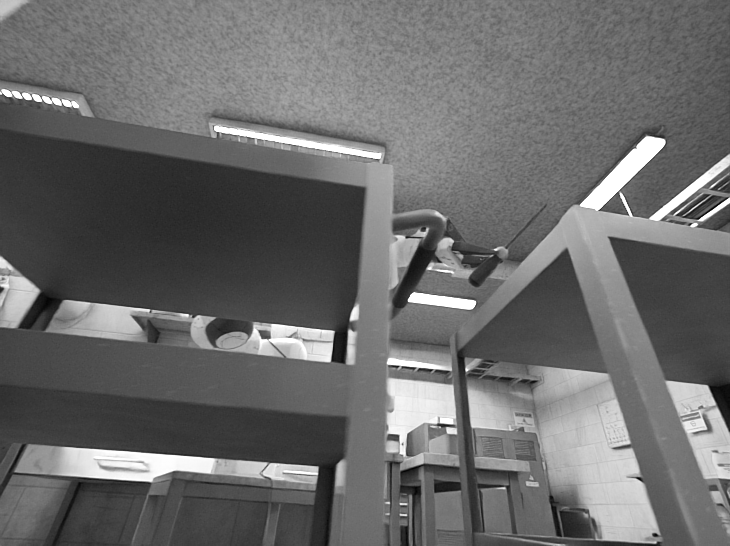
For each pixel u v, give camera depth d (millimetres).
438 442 1627
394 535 1393
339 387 266
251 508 1834
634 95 2274
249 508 1833
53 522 1650
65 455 1362
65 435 421
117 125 373
